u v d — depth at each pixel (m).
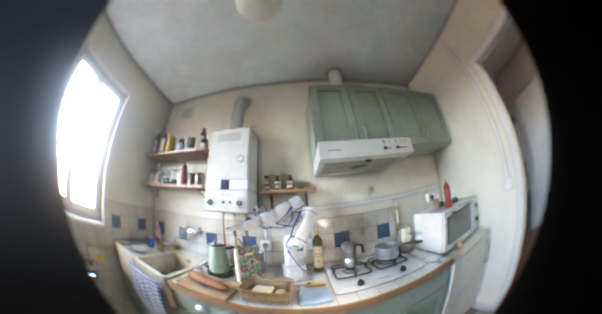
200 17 0.663
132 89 0.749
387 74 1.430
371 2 0.694
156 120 1.198
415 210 1.085
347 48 1.152
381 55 1.193
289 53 1.192
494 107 0.444
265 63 1.268
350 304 0.408
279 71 1.386
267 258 0.973
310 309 0.407
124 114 0.698
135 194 0.821
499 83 0.776
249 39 0.992
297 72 1.421
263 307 0.413
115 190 0.561
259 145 1.292
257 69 1.322
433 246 0.650
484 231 0.449
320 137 0.964
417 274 0.467
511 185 0.294
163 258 0.658
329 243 1.019
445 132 0.997
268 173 1.210
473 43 0.436
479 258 0.362
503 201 0.355
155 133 1.193
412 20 0.748
